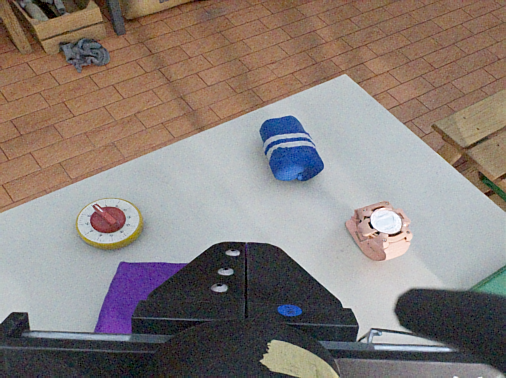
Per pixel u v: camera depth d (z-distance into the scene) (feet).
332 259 1.789
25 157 4.682
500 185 3.497
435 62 5.857
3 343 0.449
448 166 2.054
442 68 5.815
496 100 3.597
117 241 1.670
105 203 1.740
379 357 0.462
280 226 1.840
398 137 2.110
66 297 1.633
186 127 5.034
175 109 5.142
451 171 2.042
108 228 1.666
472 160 3.314
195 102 5.214
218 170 1.943
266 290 0.589
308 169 1.829
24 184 4.534
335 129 2.102
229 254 0.691
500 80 5.798
